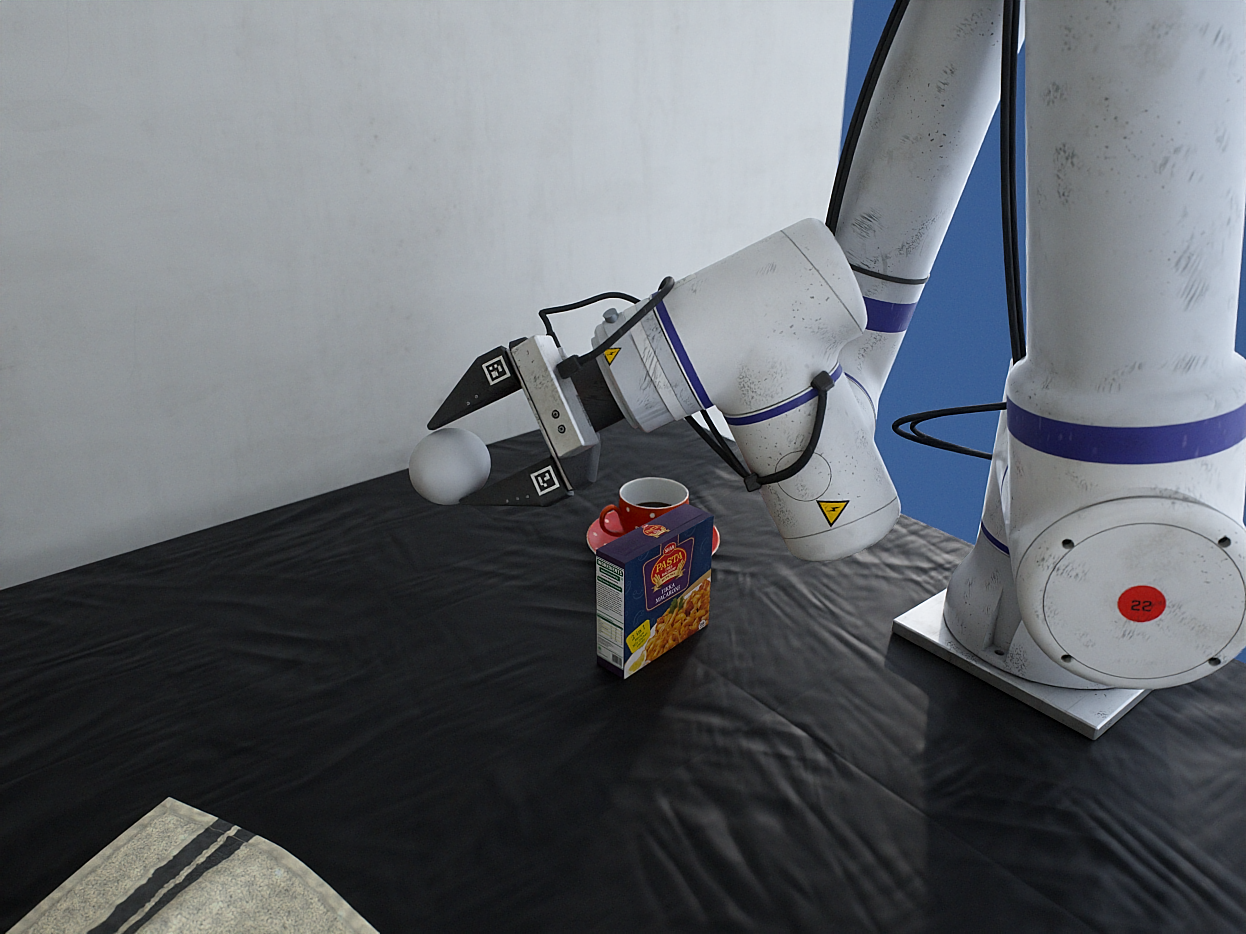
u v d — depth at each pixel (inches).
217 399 49.68
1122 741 33.65
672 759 32.82
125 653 38.17
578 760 32.77
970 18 28.21
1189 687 36.34
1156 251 23.73
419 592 42.18
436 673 37.04
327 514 48.68
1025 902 27.58
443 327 56.84
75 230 43.10
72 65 41.02
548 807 30.84
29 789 31.51
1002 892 27.89
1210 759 32.85
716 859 28.96
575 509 49.20
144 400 47.40
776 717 34.77
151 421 47.94
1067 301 25.38
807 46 68.23
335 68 48.00
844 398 29.34
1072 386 26.03
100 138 42.55
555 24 54.98
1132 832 29.93
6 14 39.04
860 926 26.85
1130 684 27.55
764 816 30.50
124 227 44.32
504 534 46.85
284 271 49.72
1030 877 28.37
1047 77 23.91
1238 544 25.18
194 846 29.18
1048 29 23.48
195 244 46.53
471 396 30.88
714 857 29.03
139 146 43.63
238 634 39.33
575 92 57.31
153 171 44.32
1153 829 30.04
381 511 48.97
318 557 44.86
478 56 52.64
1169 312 24.25
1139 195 23.35
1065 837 29.75
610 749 33.25
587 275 62.41
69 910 27.10
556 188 58.68
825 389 28.41
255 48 45.36
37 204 41.86
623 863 28.82
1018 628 35.55
